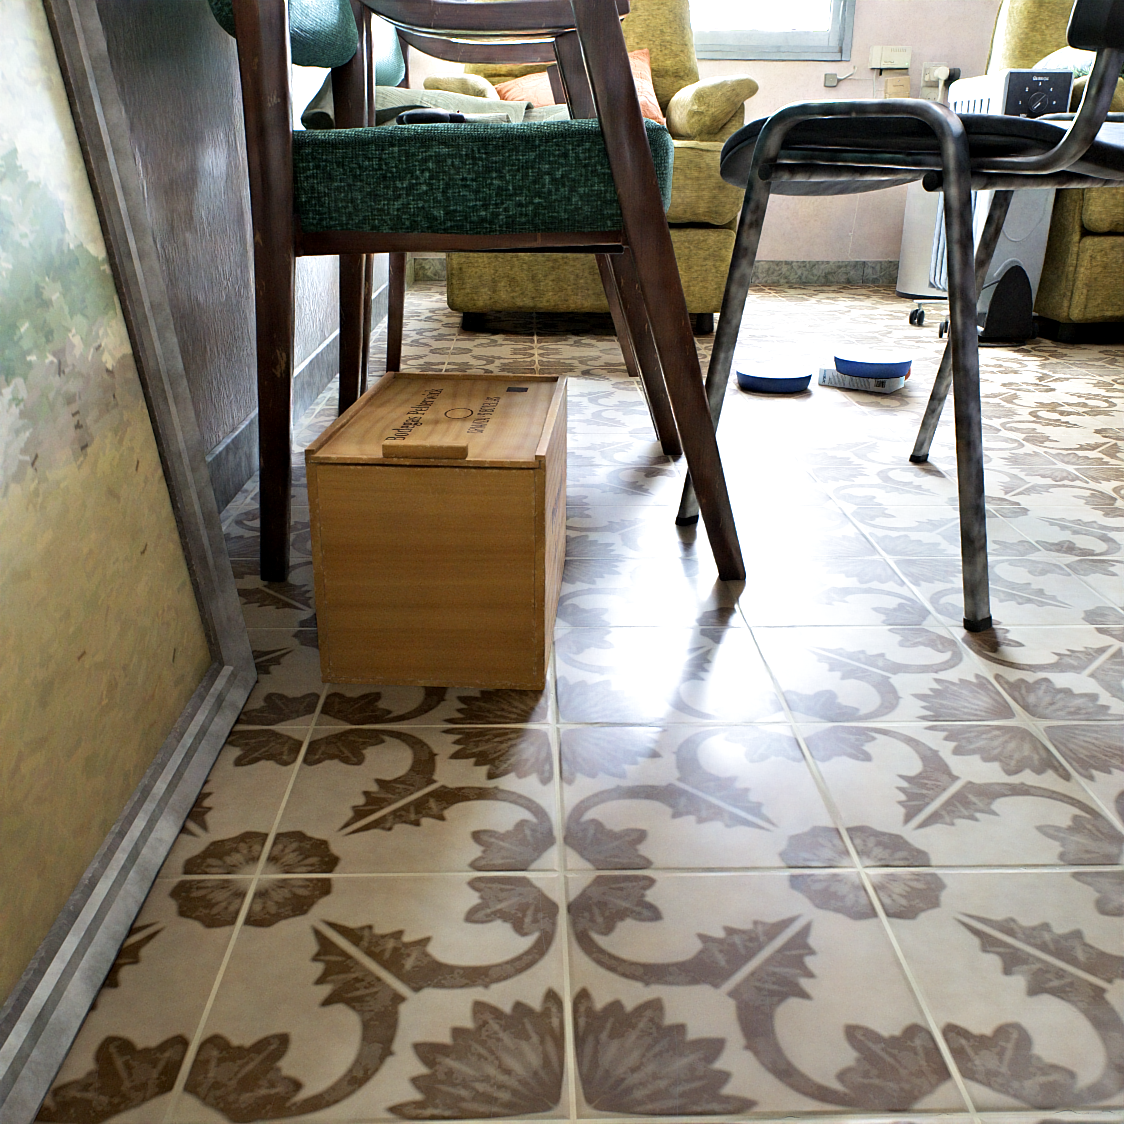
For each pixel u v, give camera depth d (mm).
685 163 2642
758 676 1012
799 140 1201
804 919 694
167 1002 622
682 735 909
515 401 1121
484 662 976
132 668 775
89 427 753
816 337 2844
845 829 786
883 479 1623
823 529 1406
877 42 3726
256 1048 591
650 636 1093
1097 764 873
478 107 1853
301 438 1815
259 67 1040
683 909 702
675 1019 613
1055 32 3106
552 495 1012
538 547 935
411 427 1014
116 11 1108
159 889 715
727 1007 622
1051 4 3106
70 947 618
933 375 2377
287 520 1200
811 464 1696
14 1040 553
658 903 707
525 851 758
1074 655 1062
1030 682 1007
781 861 750
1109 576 1260
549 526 981
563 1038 599
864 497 1538
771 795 826
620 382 2275
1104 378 2363
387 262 3260
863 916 697
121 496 793
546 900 709
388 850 757
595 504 1496
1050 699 976
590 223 1129
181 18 1317
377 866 740
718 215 2694
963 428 1072
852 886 725
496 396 1143
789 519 1443
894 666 1035
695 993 632
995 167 1041
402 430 1003
